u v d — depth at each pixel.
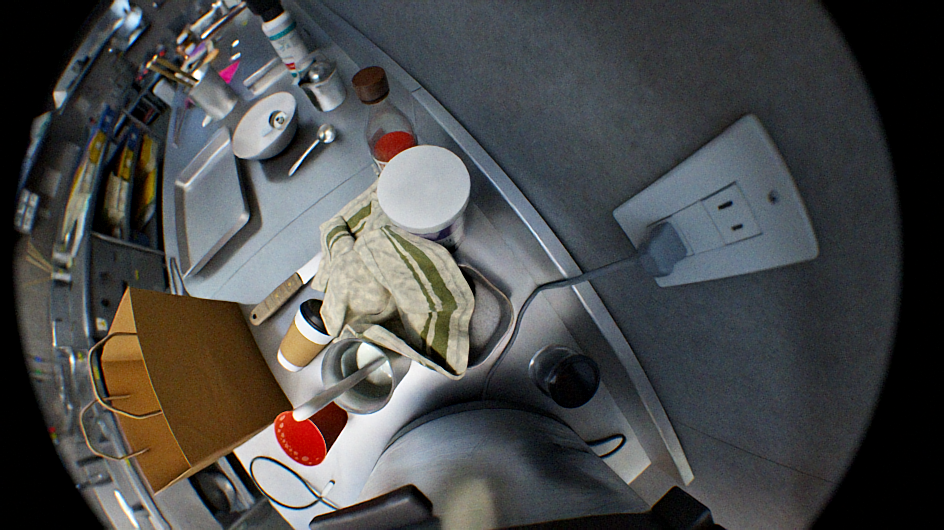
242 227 0.369
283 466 0.278
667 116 0.084
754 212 0.061
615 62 0.089
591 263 0.232
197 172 0.397
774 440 0.060
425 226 0.211
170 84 1.418
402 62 0.306
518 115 0.191
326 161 0.392
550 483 0.123
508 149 0.242
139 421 0.126
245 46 0.445
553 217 0.249
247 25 0.489
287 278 0.337
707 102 0.061
